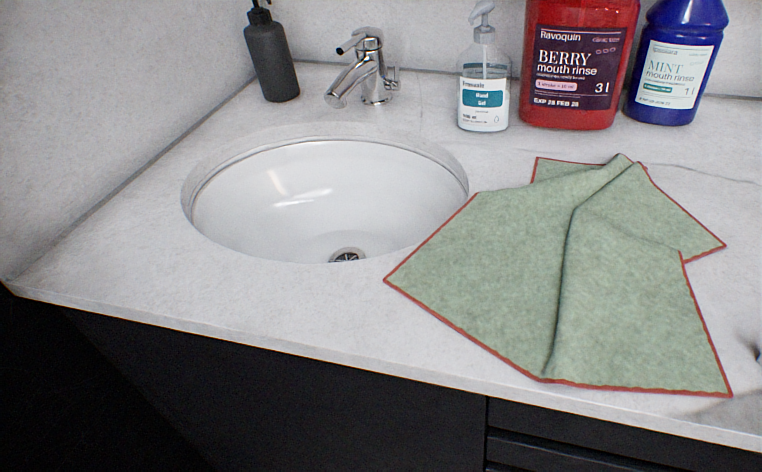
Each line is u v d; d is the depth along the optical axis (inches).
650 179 25.23
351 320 18.97
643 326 18.37
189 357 23.74
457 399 20.06
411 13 33.60
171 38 27.97
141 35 25.96
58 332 23.85
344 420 24.54
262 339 18.77
